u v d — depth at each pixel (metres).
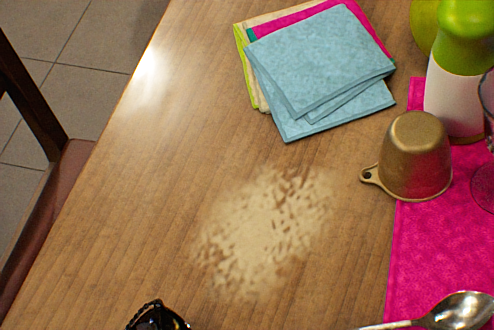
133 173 0.970
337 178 0.937
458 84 0.871
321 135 0.975
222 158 0.970
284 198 0.929
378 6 1.087
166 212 0.934
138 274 0.891
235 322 0.848
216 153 0.975
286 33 1.028
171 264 0.895
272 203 0.926
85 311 0.872
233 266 0.886
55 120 1.362
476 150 0.935
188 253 0.900
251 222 0.914
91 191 0.961
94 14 2.204
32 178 1.909
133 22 2.172
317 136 0.974
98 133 1.967
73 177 1.332
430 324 0.817
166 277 0.886
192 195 0.944
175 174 0.963
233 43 1.074
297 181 0.940
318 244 0.891
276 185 0.940
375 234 0.891
